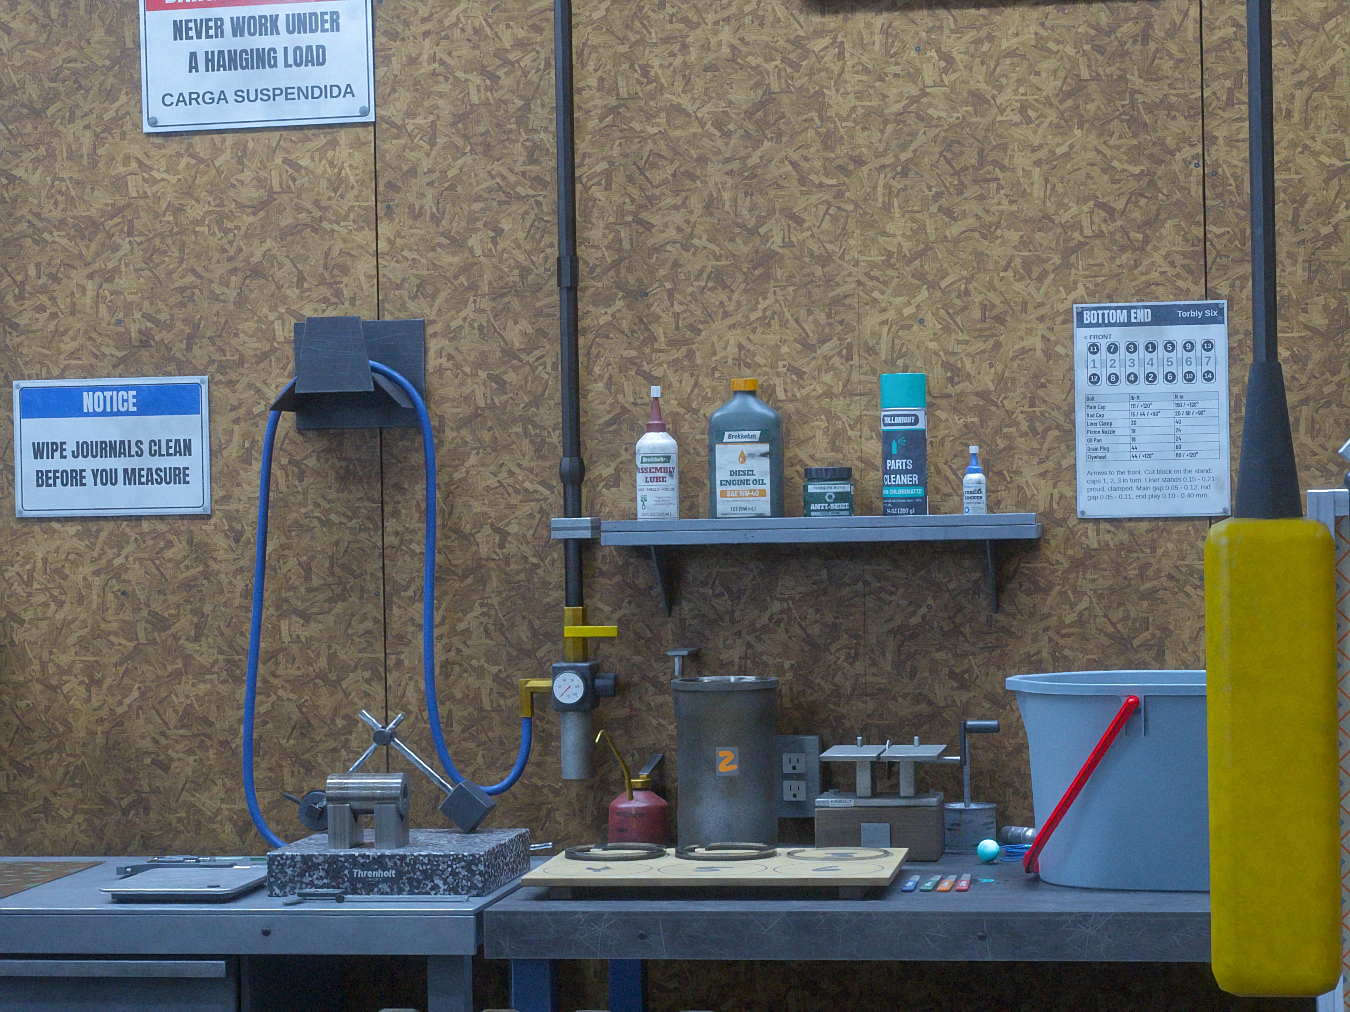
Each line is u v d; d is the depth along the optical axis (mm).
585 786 4791
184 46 4879
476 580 4816
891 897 4085
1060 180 4668
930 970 4710
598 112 4779
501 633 4810
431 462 4746
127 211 4900
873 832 4462
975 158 4688
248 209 4869
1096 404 4660
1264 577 1440
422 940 4217
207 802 4888
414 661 4832
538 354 4797
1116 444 4656
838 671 4728
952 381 4697
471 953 4206
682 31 4757
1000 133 4682
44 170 4921
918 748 4498
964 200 4691
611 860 4279
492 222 4807
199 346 4883
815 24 4725
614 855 4279
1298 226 4614
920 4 4699
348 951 4233
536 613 4801
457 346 4817
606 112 4777
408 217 4828
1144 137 4648
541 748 4802
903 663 4712
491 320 4808
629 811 4655
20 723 4935
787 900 4076
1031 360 4678
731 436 4654
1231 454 4633
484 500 4813
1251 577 1441
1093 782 4113
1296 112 4613
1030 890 4127
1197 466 4638
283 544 4865
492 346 4808
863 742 4723
